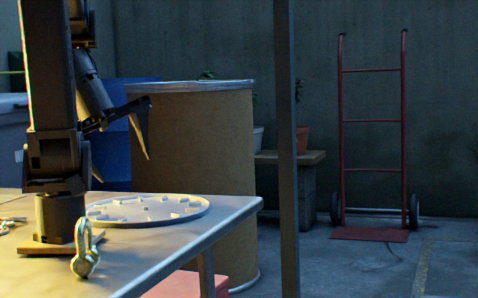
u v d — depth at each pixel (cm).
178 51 433.4
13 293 63.4
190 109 254.1
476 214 380.4
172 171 257.7
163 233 85.0
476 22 367.1
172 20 432.1
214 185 259.7
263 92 416.4
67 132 77.2
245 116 268.8
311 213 375.3
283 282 202.4
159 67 439.8
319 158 367.6
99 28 431.1
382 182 397.2
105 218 93.4
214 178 259.4
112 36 447.1
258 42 413.3
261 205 105.9
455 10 370.2
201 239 82.2
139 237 83.4
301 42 403.6
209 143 257.1
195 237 82.3
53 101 76.5
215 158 258.8
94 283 65.5
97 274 68.5
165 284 149.5
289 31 191.7
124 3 442.8
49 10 73.8
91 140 372.7
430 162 385.7
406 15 379.8
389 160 394.0
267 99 416.0
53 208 76.5
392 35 384.0
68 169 78.6
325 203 411.5
